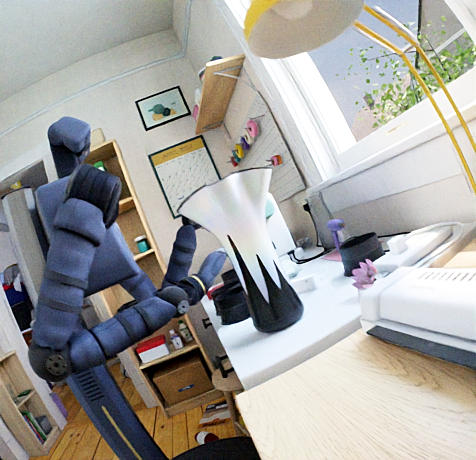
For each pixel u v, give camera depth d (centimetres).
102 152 196.4
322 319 52.7
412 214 81.4
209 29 164.5
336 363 38.1
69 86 216.9
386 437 19.8
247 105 165.8
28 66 187.8
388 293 36.7
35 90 211.4
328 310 55.6
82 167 54.7
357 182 99.9
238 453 84.8
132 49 228.7
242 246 57.2
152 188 220.0
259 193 57.7
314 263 103.2
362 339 41.1
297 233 175.4
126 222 211.4
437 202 69.7
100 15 180.4
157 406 199.0
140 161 220.6
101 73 222.4
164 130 225.8
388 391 26.4
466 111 45.8
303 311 58.1
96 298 203.2
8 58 164.3
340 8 30.9
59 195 62.9
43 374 43.0
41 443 144.3
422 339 27.4
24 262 63.1
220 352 215.0
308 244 141.1
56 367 44.4
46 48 181.8
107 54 224.8
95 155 195.1
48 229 60.7
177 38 236.1
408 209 82.4
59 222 50.8
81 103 217.3
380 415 23.3
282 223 116.9
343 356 39.1
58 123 71.7
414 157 70.1
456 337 23.7
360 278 55.4
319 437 24.5
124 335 56.4
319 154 121.2
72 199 52.5
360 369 33.6
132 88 225.3
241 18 123.8
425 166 67.5
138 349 181.2
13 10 125.4
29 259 63.6
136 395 231.9
